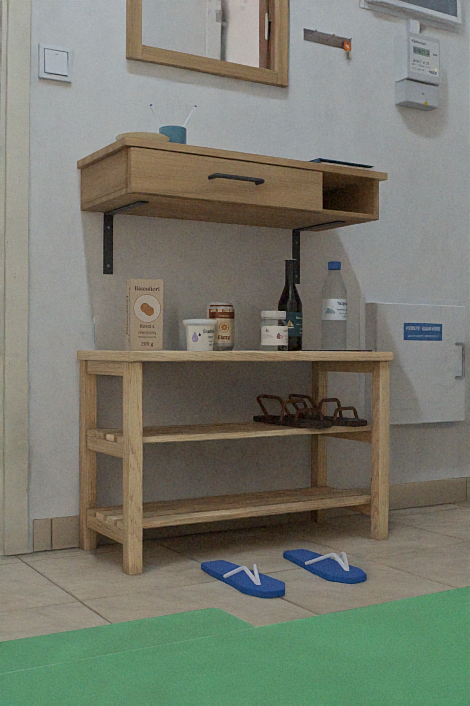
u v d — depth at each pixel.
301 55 2.338
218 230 2.212
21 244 1.940
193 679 0.134
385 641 0.152
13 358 1.934
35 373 1.972
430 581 1.738
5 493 1.928
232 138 2.230
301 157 2.341
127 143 1.778
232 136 2.230
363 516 2.422
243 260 2.251
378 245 2.481
